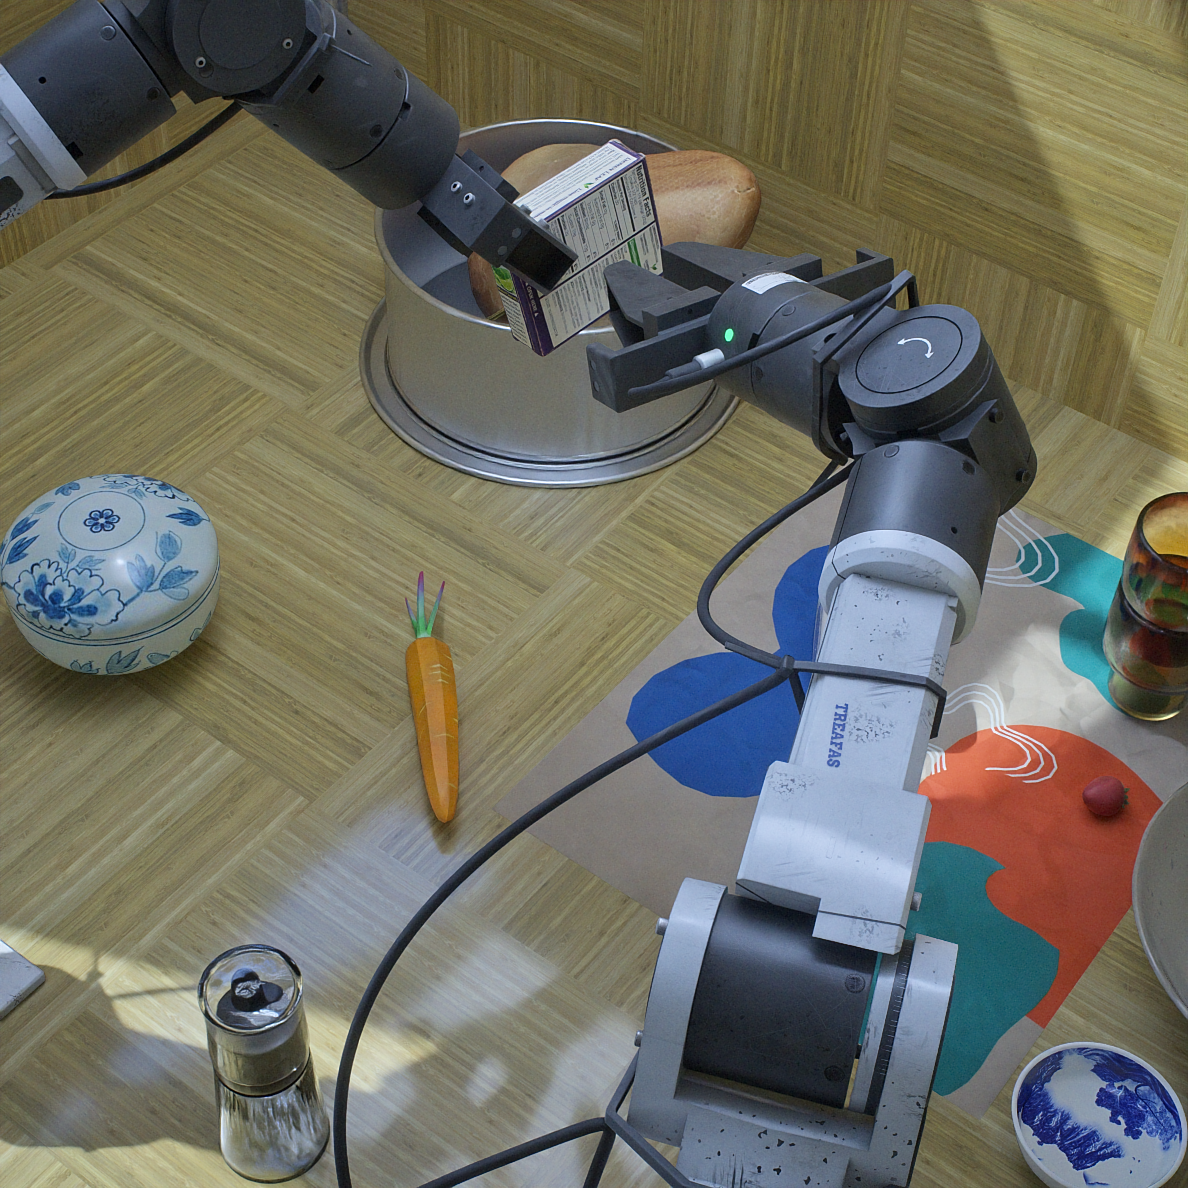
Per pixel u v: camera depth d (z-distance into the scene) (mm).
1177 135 1311
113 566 1222
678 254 964
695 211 1343
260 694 1283
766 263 941
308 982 1139
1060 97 1348
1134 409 1459
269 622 1325
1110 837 1225
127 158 1626
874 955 648
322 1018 1123
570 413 1398
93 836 1203
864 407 775
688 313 895
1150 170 1338
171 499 1269
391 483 1418
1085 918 1184
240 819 1215
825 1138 646
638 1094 656
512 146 1521
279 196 1645
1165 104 1303
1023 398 1501
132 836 1204
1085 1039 1128
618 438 1426
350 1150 1069
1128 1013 1141
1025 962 1162
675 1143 659
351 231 1616
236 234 1609
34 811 1215
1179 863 1158
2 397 1468
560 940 1163
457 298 1546
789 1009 639
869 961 645
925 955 647
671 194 1348
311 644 1313
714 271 940
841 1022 637
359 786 1235
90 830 1206
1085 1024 1135
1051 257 1428
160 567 1230
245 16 825
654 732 1270
